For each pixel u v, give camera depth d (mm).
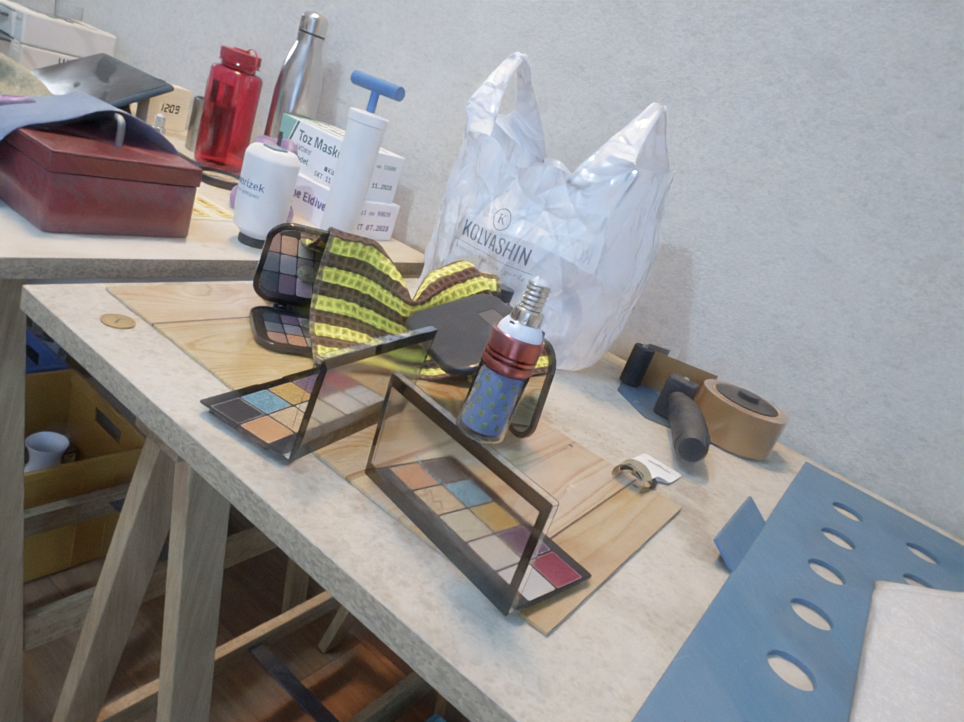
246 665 1206
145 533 630
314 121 1164
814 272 845
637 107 943
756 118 861
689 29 893
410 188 1177
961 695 464
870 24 781
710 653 422
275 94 1167
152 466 578
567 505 534
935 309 779
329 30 1238
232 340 599
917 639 515
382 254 666
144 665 1137
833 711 410
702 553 544
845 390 841
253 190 833
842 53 800
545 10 1001
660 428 774
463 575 419
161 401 480
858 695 429
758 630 463
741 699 393
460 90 1099
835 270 831
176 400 488
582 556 476
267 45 1331
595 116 978
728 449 773
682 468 689
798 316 861
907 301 793
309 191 1086
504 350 371
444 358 544
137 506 599
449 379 686
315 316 639
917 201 776
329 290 649
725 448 774
